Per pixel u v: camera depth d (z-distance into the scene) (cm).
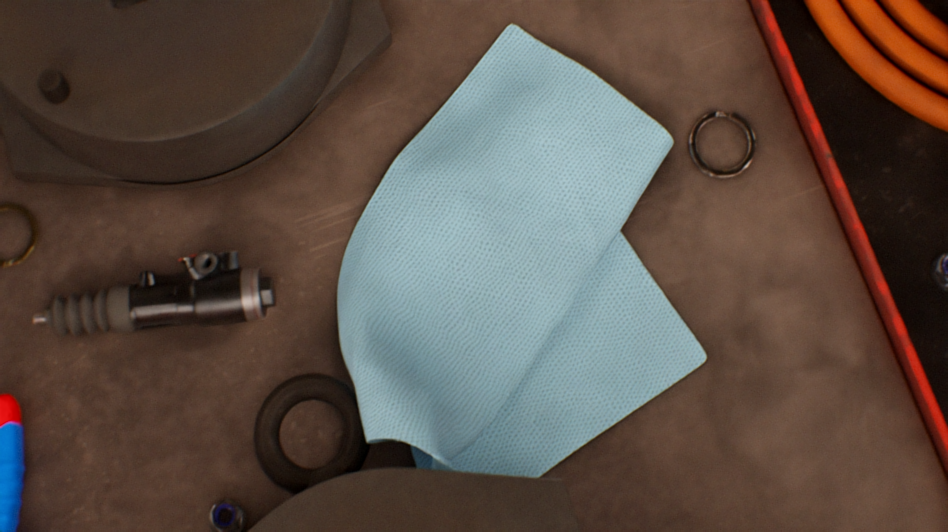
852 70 90.0
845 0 89.8
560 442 84.1
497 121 87.6
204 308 83.7
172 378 85.4
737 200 87.2
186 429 84.8
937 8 90.7
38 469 84.4
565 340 85.4
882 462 83.9
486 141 87.1
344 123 88.5
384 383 79.8
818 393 84.8
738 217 87.0
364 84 89.0
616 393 84.8
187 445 84.6
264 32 82.2
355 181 87.7
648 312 85.7
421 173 86.3
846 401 84.7
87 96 81.5
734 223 86.9
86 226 87.3
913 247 87.6
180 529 83.6
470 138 87.3
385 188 86.8
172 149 82.2
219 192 87.7
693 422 84.5
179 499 83.9
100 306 84.2
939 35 88.9
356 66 87.7
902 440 84.2
